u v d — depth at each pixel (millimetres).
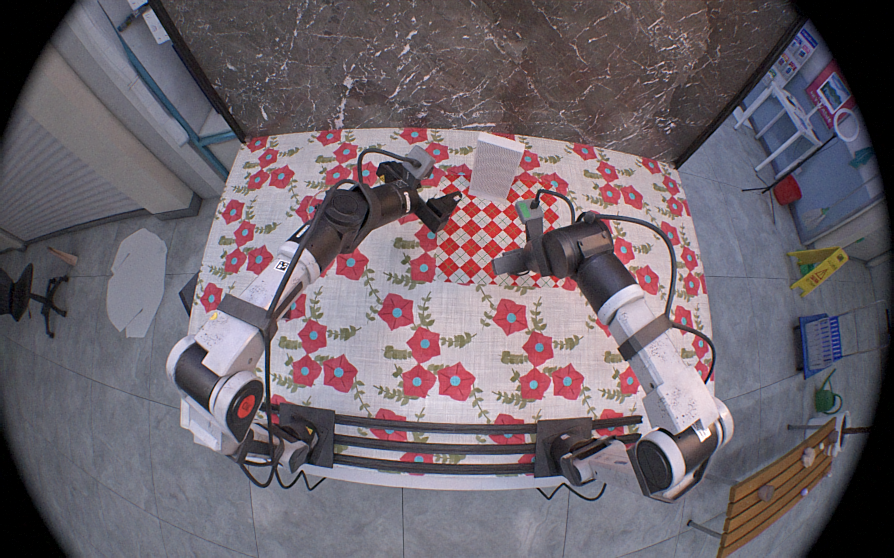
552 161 805
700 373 639
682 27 379
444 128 829
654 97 593
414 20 500
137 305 1478
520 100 702
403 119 798
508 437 613
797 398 1271
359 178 396
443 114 775
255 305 276
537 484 584
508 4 447
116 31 478
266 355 287
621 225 753
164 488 1165
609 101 648
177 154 1227
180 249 1584
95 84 617
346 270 714
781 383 1320
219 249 731
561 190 779
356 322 681
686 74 490
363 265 718
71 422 1193
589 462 412
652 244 739
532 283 704
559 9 437
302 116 771
